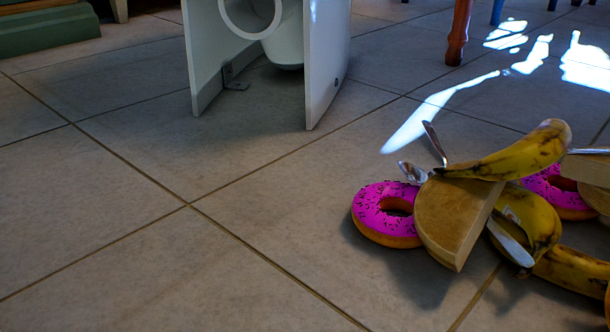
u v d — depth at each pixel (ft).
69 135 2.272
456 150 2.248
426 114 2.617
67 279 1.433
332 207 1.802
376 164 2.107
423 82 3.077
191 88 2.414
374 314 1.348
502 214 1.574
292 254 1.559
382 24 4.459
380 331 1.297
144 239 1.609
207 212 1.752
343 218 1.742
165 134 2.309
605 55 3.779
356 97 2.817
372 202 1.648
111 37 3.813
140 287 1.414
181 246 1.582
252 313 1.338
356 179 1.988
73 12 3.579
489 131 2.443
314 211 1.775
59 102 2.625
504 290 1.449
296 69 3.047
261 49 3.508
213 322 1.307
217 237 1.627
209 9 2.510
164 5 4.935
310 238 1.634
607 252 1.618
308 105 2.322
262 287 1.426
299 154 2.169
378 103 2.742
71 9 3.560
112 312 1.327
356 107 2.681
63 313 1.316
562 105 2.788
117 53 3.439
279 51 2.776
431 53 3.658
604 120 2.617
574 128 2.507
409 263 1.539
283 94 2.827
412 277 1.484
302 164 2.088
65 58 3.319
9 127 2.335
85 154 2.113
